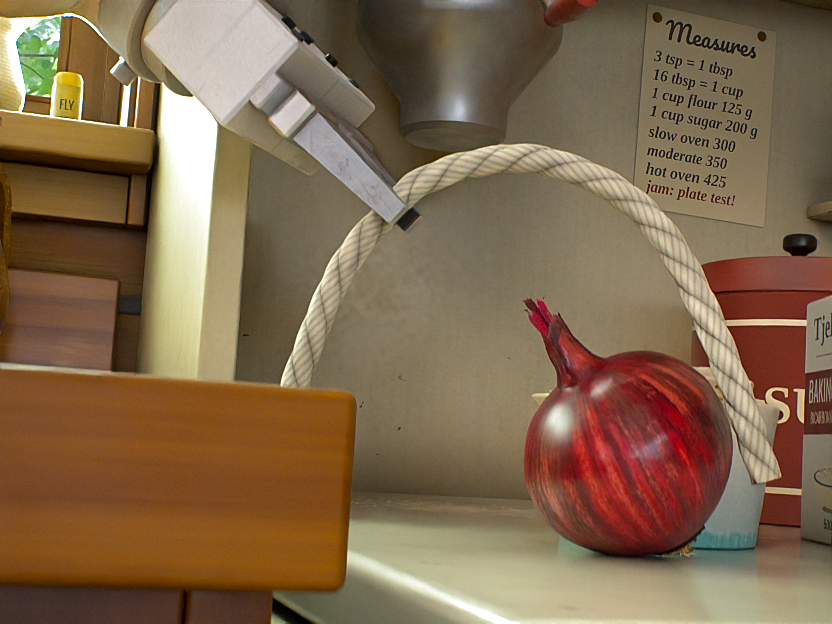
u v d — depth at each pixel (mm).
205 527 236
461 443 924
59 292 836
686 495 424
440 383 923
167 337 704
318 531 243
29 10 496
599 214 975
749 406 445
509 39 749
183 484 236
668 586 350
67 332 836
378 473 903
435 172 483
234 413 240
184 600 284
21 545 226
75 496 230
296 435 243
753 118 1024
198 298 599
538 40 762
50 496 228
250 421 241
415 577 336
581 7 692
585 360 448
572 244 965
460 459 923
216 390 239
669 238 459
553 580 347
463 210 940
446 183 485
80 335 838
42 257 864
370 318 910
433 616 306
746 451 445
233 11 469
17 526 226
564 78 975
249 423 241
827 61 1052
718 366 450
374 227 487
